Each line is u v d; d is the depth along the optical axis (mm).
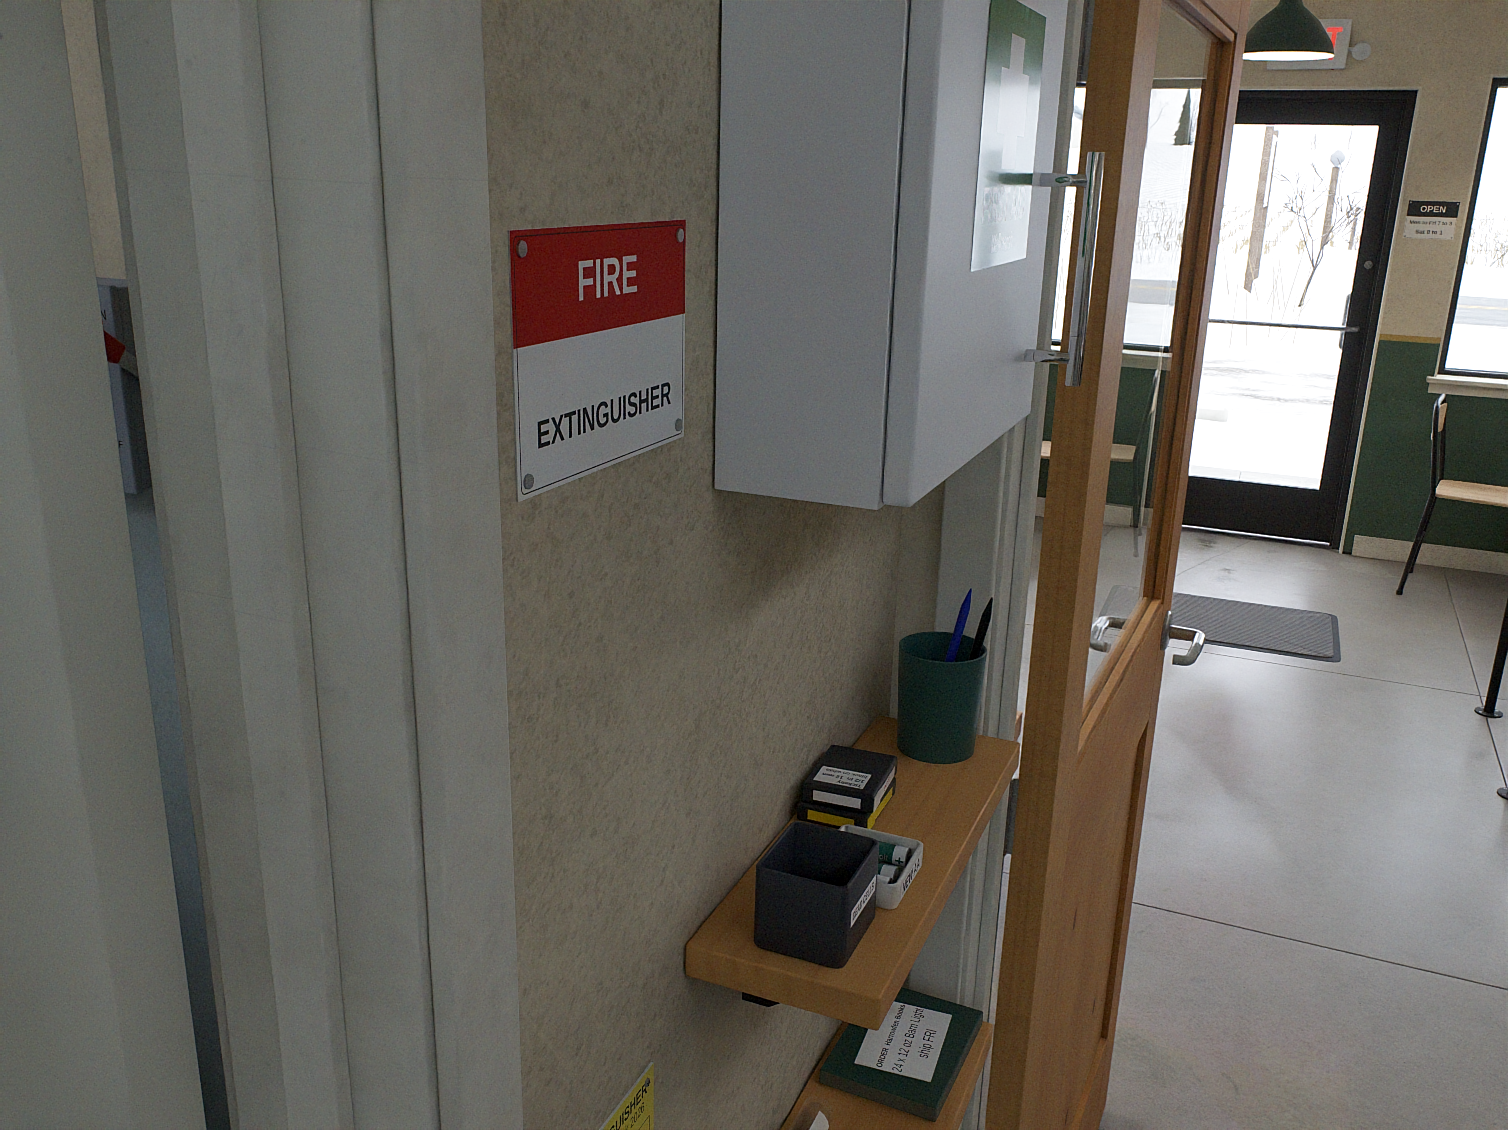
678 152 677
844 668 1084
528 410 577
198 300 509
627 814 735
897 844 939
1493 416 5694
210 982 1782
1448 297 5640
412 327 477
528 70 542
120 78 494
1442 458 5629
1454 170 5503
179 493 542
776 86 694
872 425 725
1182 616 5153
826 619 1020
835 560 1020
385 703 527
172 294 514
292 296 489
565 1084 711
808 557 959
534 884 647
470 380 512
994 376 883
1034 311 979
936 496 1162
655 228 663
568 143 579
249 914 599
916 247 689
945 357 754
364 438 494
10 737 556
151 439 547
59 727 540
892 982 810
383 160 462
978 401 849
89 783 548
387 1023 580
